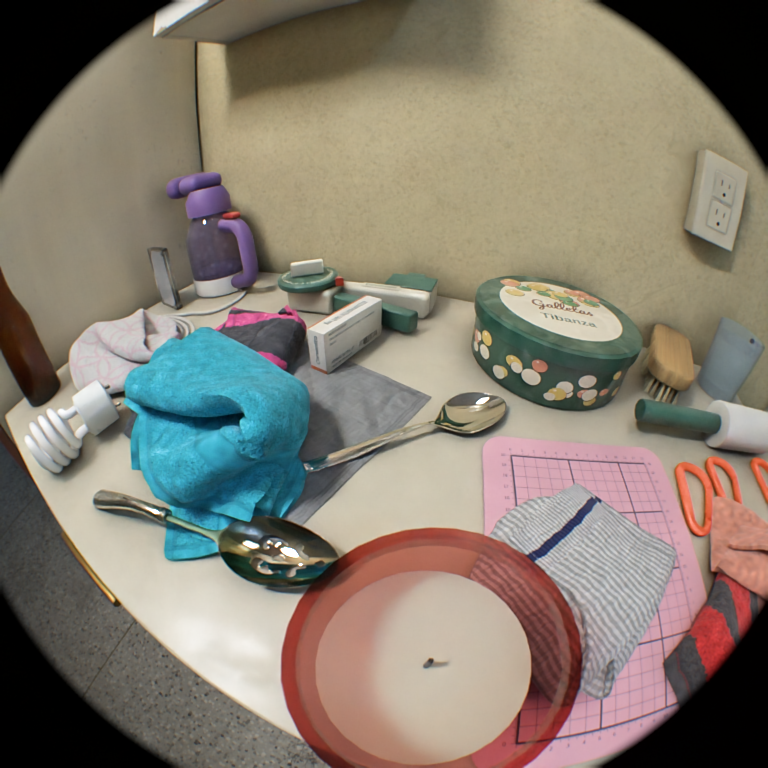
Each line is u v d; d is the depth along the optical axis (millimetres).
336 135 395
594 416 280
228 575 166
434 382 319
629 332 280
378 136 378
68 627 579
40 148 194
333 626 70
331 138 400
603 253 357
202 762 381
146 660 602
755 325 282
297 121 396
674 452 236
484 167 357
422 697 56
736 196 199
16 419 250
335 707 53
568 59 224
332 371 330
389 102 342
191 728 467
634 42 164
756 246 229
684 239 290
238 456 171
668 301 346
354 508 211
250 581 155
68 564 774
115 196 355
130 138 329
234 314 346
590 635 111
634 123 239
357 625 71
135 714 436
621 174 287
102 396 231
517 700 52
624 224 322
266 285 527
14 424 243
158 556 168
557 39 211
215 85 380
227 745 453
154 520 189
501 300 318
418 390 309
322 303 418
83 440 240
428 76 303
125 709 436
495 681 58
